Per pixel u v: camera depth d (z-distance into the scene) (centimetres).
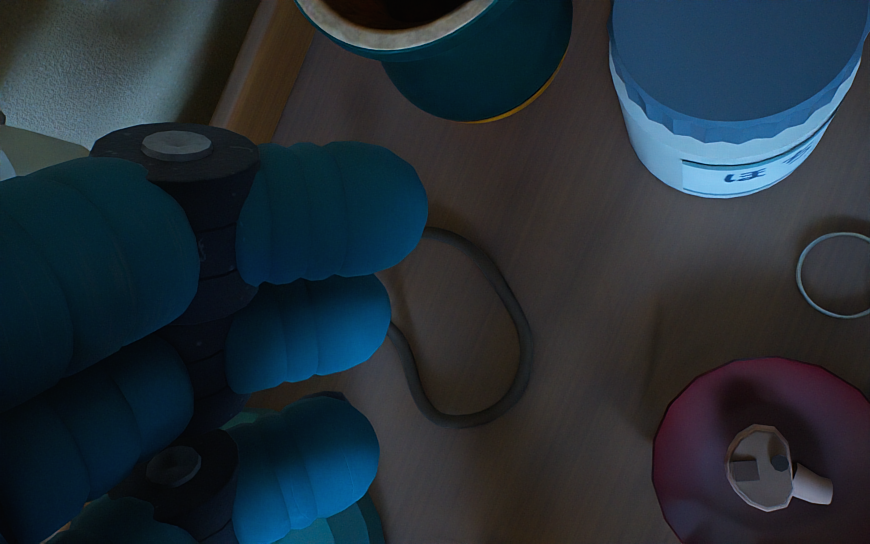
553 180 31.0
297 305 6.8
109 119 33.2
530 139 31.6
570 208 30.7
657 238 29.4
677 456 27.4
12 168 20.1
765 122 20.0
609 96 30.7
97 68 31.6
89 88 31.6
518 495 30.0
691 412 27.4
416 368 31.6
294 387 33.8
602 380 29.5
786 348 27.5
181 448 7.2
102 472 5.7
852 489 25.8
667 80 20.8
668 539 28.0
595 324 29.8
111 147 5.3
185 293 5.1
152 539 6.4
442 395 31.5
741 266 28.3
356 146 6.1
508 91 27.6
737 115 20.1
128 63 33.0
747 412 27.3
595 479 29.1
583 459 29.4
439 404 31.5
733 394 27.2
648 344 29.1
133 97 33.9
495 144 32.0
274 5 32.4
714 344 28.3
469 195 32.1
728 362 26.9
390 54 22.2
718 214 28.8
